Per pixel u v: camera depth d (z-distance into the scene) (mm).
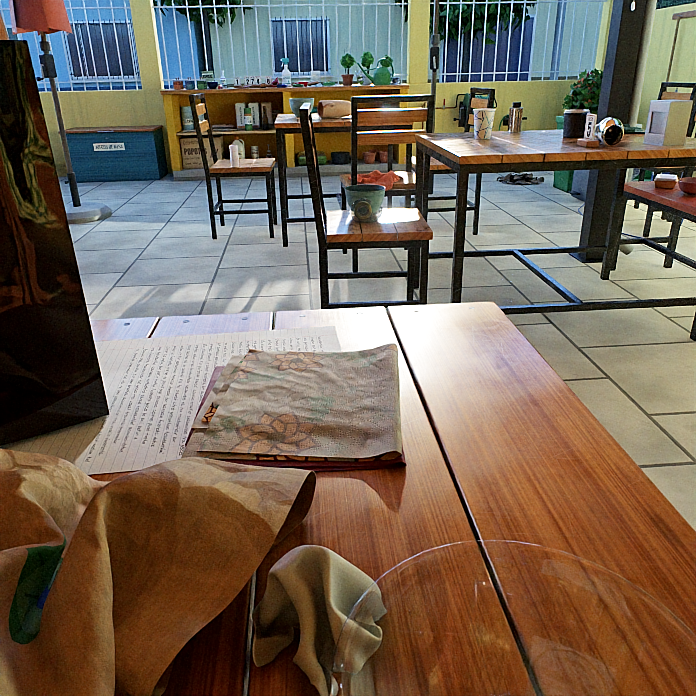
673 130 2106
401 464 433
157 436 474
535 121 6747
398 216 2408
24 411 459
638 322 2531
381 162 6334
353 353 584
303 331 661
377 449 438
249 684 281
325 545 362
